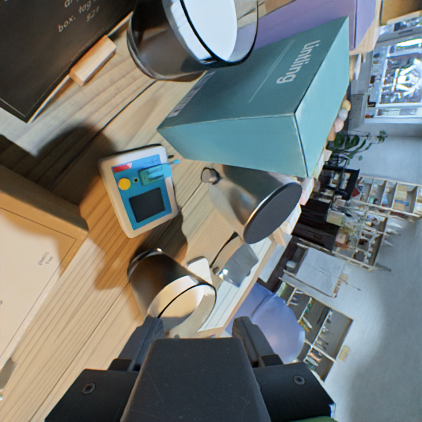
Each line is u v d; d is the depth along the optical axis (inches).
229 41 4.77
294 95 3.23
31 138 4.43
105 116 5.70
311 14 4.84
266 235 11.02
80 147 5.46
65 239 3.92
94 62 4.43
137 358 2.75
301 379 2.07
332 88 4.08
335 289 123.39
